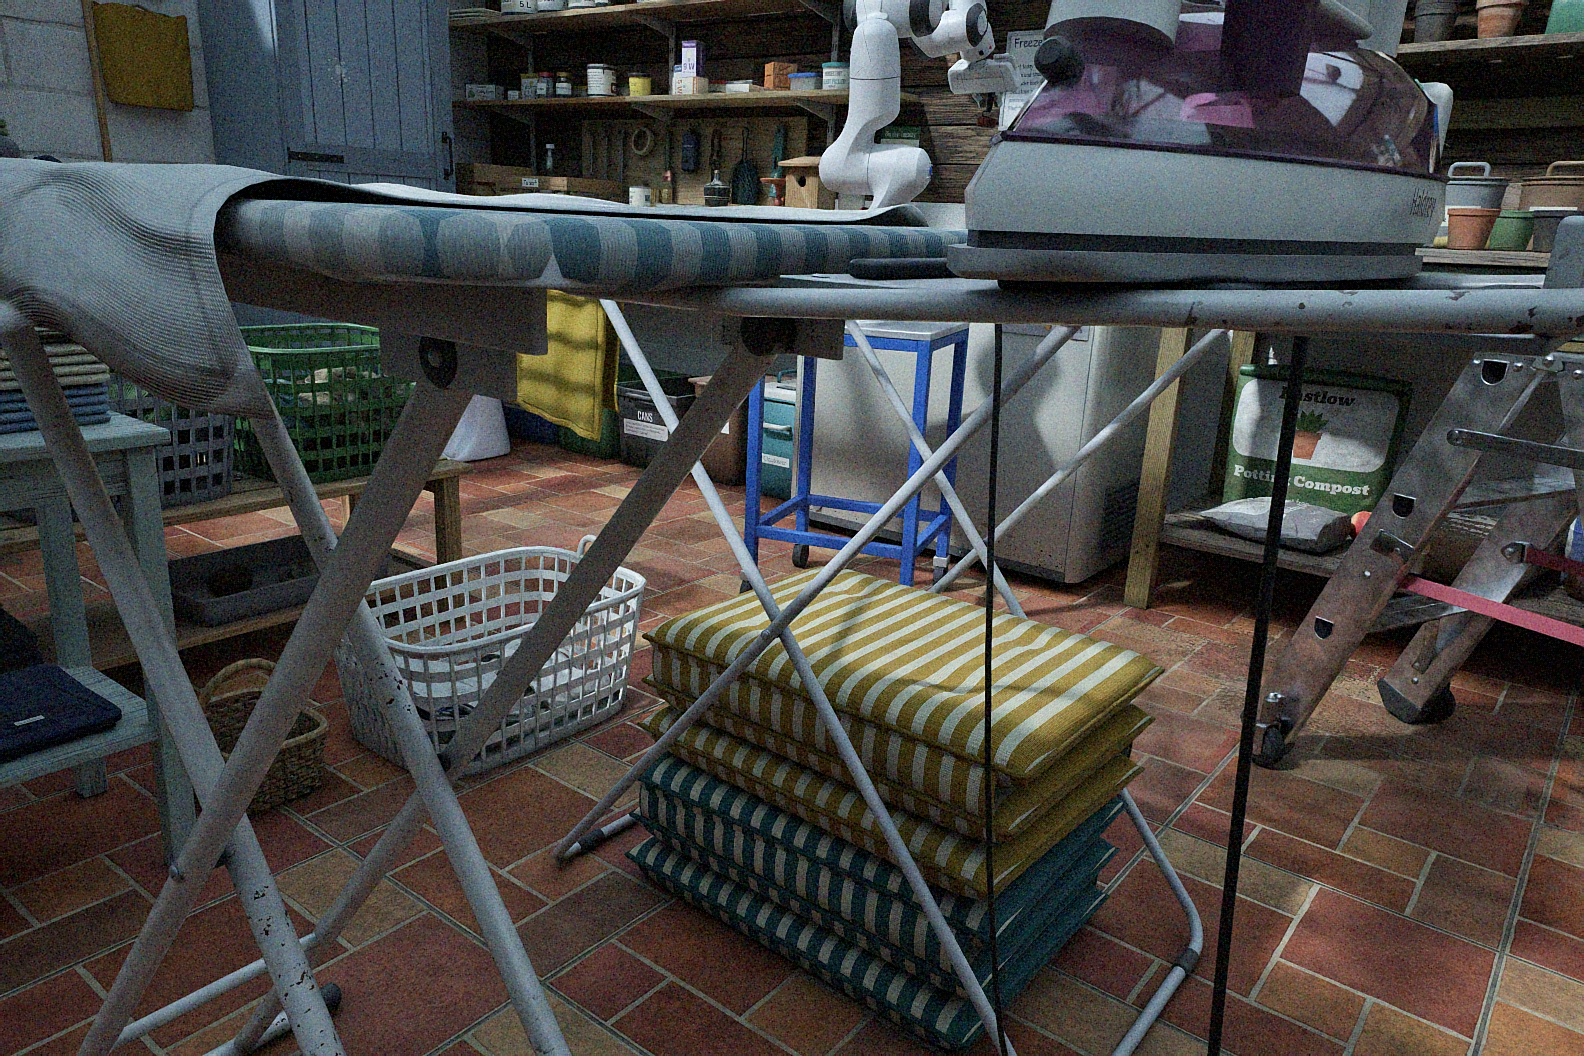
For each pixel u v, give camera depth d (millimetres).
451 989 1337
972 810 1167
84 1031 1257
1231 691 2307
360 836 1648
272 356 2076
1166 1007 1365
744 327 573
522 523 3269
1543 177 2431
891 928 1272
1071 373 2722
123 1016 835
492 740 1832
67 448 761
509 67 4739
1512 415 1612
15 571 2684
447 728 1772
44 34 3580
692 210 671
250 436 2182
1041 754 1152
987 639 987
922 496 3061
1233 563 3193
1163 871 1500
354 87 3868
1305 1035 1333
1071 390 2730
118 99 3694
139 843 1609
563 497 3580
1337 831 1787
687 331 4393
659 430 3924
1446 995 1419
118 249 357
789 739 1323
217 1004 1302
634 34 4267
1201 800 1860
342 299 408
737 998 1341
